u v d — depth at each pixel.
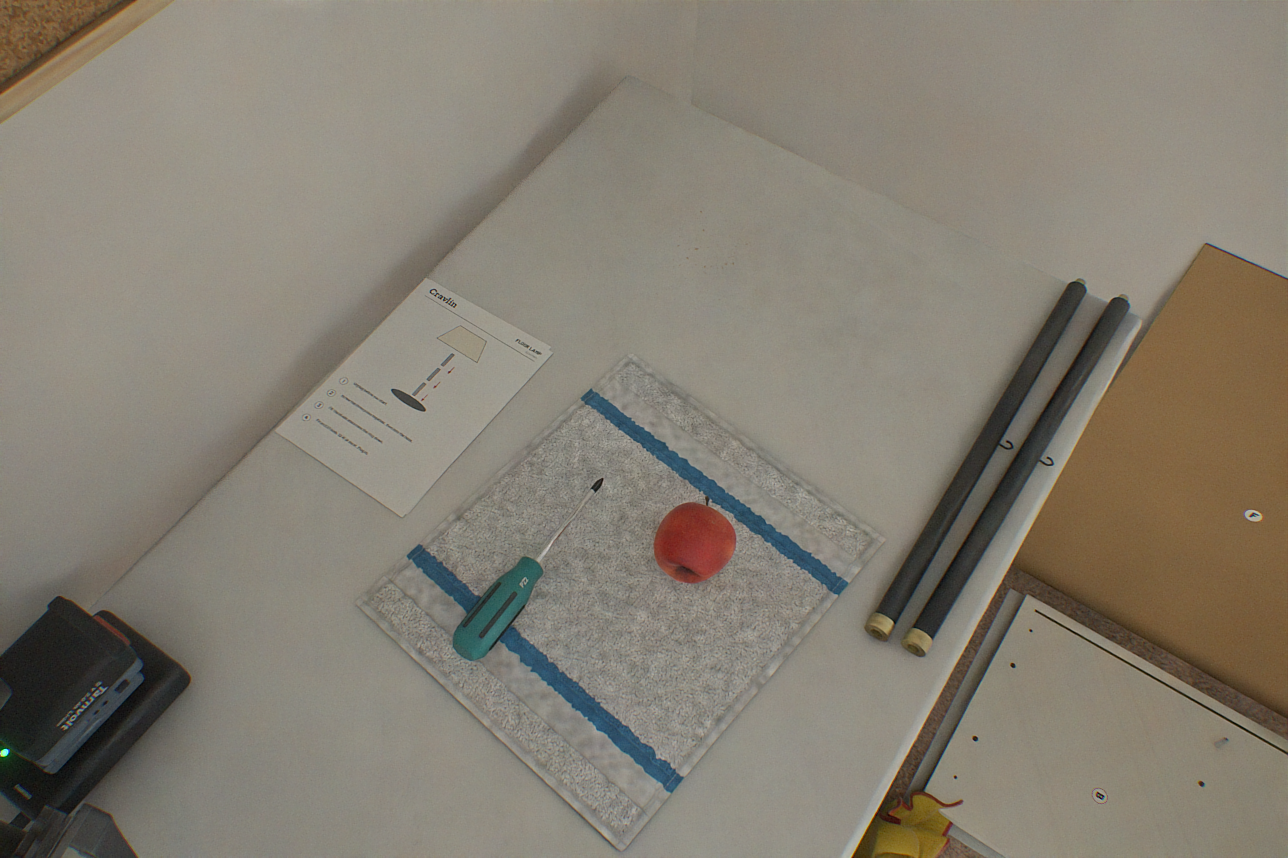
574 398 1.010
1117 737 1.563
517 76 1.110
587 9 1.162
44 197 0.709
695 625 0.893
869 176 1.424
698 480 0.963
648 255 1.100
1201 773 1.539
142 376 0.866
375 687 0.867
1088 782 1.529
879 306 1.071
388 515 0.945
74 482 0.860
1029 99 1.209
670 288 1.079
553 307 1.064
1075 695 1.593
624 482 0.961
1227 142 1.115
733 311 1.065
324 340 1.051
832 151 1.429
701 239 1.112
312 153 0.905
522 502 0.949
